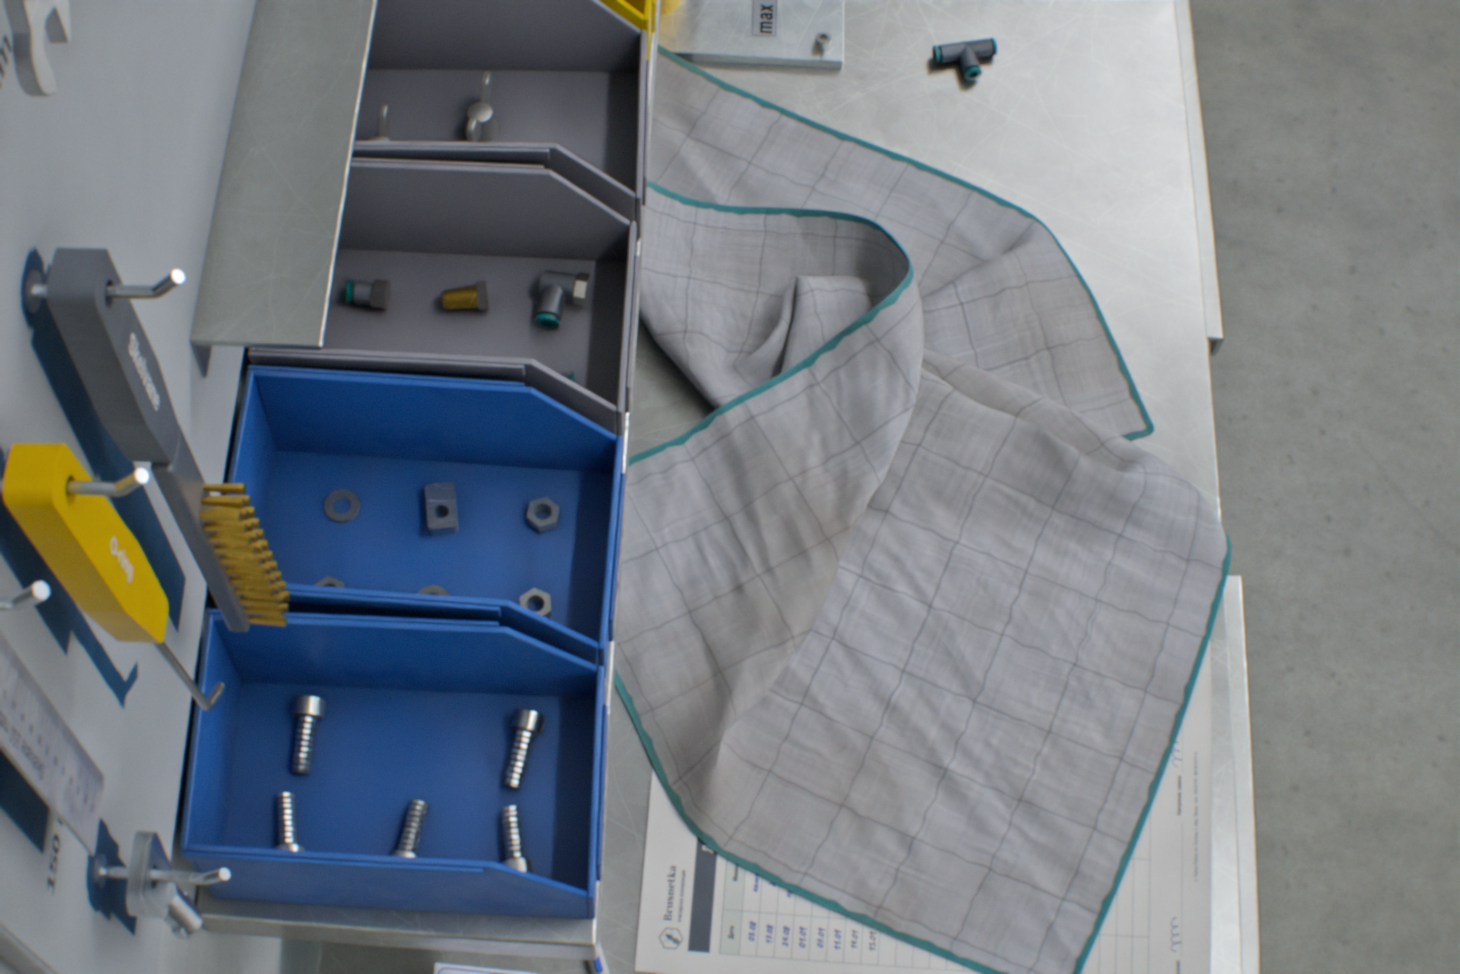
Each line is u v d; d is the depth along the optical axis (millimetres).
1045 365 1205
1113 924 1070
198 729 813
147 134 679
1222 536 1165
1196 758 1112
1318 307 2302
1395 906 1997
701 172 1266
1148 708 1122
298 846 855
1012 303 1214
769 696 1118
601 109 1037
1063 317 1217
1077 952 1061
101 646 658
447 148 938
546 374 898
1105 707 1122
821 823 1088
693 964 1054
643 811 1090
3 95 526
